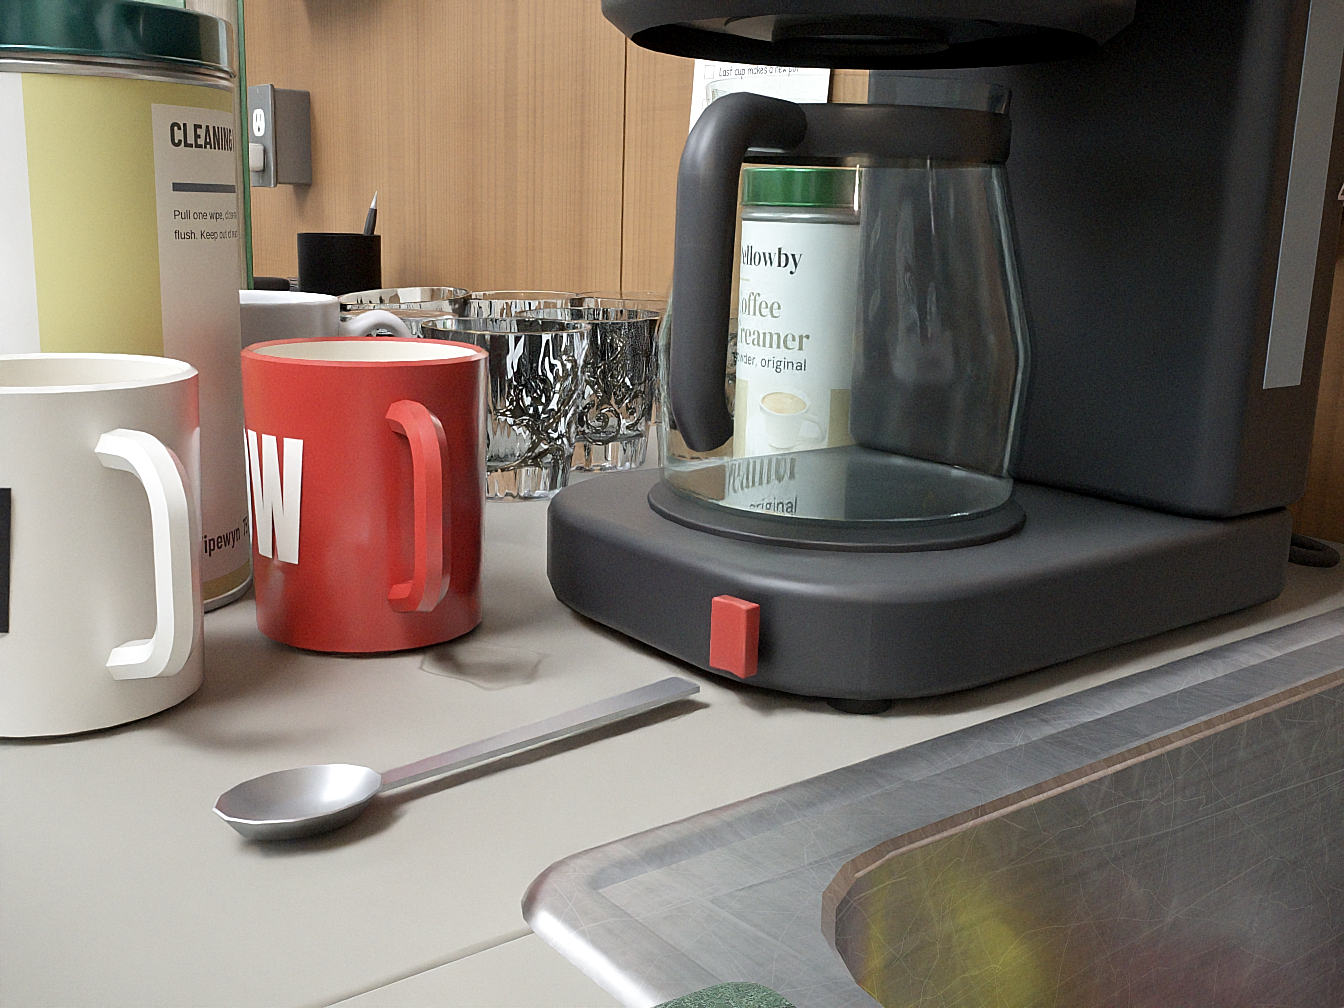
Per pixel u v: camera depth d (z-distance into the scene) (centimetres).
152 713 37.8
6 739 36.5
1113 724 39.3
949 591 39.4
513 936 27.6
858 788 34.2
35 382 41.1
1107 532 46.0
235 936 27.2
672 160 101.1
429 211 132.0
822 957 26.7
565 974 26.2
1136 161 48.3
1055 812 35.3
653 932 27.3
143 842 31.0
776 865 30.3
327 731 37.7
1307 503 65.2
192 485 38.4
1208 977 41.3
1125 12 41.3
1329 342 63.5
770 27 44.7
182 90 44.2
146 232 43.9
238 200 99.7
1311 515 65.1
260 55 161.2
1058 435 52.2
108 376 41.5
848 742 38.0
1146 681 42.6
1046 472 52.9
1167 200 47.5
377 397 41.7
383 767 35.5
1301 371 48.9
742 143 38.2
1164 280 47.9
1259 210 45.5
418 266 135.1
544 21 112.7
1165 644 47.7
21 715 35.9
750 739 38.0
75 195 42.6
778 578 39.6
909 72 56.2
